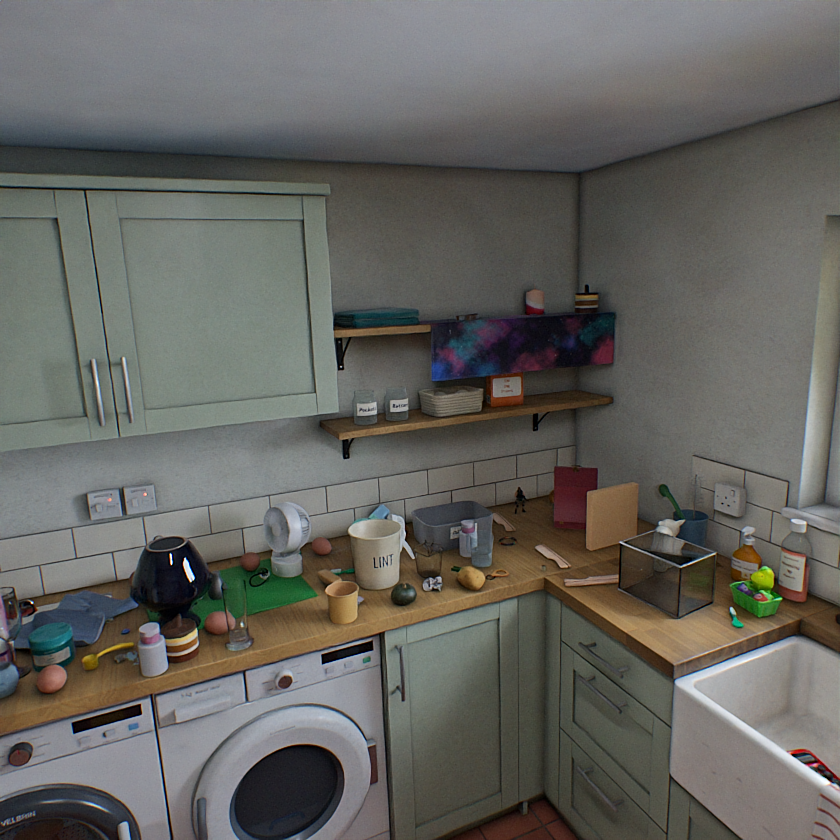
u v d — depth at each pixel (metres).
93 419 1.596
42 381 1.542
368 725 1.796
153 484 1.979
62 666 1.520
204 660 1.530
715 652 1.496
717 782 1.358
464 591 1.827
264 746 1.623
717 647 1.503
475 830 2.075
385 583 1.853
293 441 2.142
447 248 2.248
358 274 2.131
